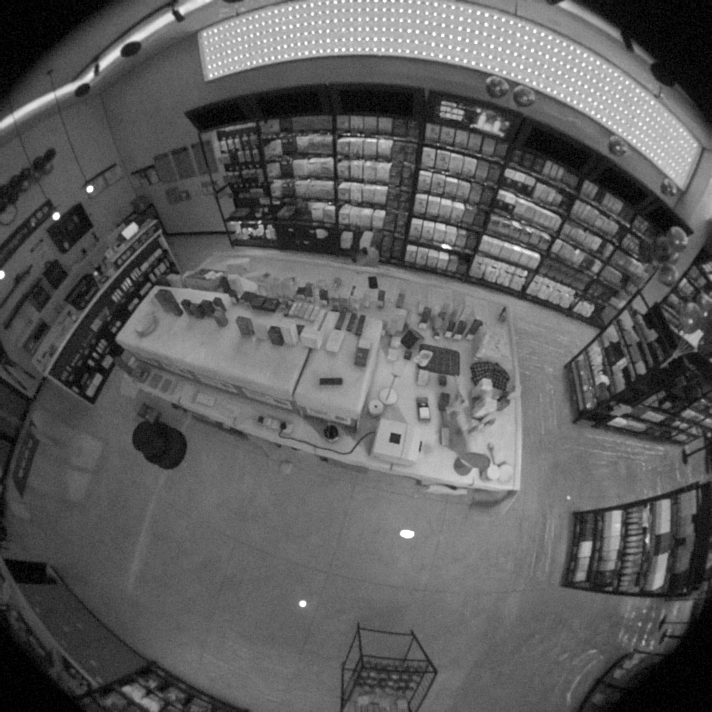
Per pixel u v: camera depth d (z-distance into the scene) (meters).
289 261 2.315
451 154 1.980
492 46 0.871
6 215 0.987
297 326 1.441
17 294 1.672
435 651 1.163
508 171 1.889
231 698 0.784
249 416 1.522
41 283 2.089
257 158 2.539
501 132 1.493
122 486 1.857
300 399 1.281
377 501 1.932
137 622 1.093
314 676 1.054
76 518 1.550
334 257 3.529
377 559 1.676
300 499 1.941
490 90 1.108
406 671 0.722
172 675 0.800
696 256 1.030
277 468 2.074
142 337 1.452
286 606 1.444
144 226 2.496
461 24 0.755
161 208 3.647
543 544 1.580
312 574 1.609
